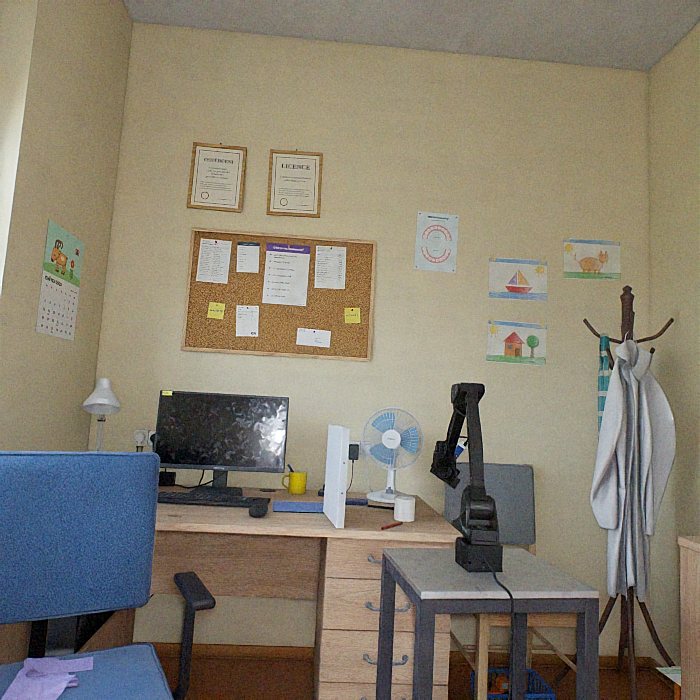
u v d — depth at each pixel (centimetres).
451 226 263.5
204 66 263.9
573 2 235.6
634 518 212.4
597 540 252.3
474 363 257.3
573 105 274.7
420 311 258.2
